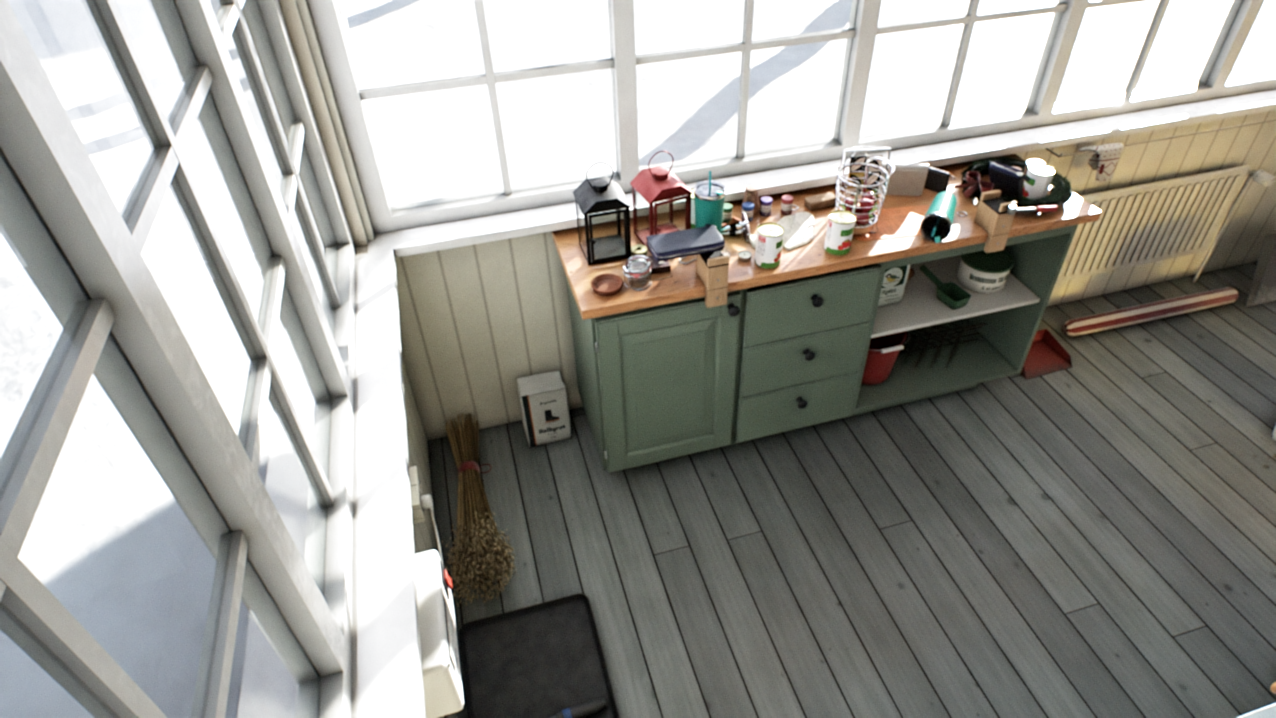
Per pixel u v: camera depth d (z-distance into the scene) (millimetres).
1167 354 3057
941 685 2052
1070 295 3315
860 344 2467
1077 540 2394
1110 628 2165
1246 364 3000
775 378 2453
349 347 1801
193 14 1150
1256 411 2803
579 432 2804
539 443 2749
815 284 2248
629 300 2074
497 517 2517
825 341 2412
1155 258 3226
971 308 2609
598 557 2389
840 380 2549
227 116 1252
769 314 2271
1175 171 3020
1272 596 2228
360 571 1376
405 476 1545
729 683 2071
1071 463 2635
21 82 602
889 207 2422
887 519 2473
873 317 2435
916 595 2261
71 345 661
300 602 1058
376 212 2234
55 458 586
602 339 2150
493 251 2384
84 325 683
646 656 2135
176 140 990
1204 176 2997
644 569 2352
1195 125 2895
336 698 1152
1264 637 2132
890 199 2461
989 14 2421
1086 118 2769
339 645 1191
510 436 2797
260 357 1196
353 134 2078
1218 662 2081
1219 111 2797
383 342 1878
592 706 1995
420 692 1205
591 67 2171
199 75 1161
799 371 2465
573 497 2573
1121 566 2318
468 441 2642
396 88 2057
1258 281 3203
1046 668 2081
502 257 2406
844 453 2695
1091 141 2798
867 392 2760
